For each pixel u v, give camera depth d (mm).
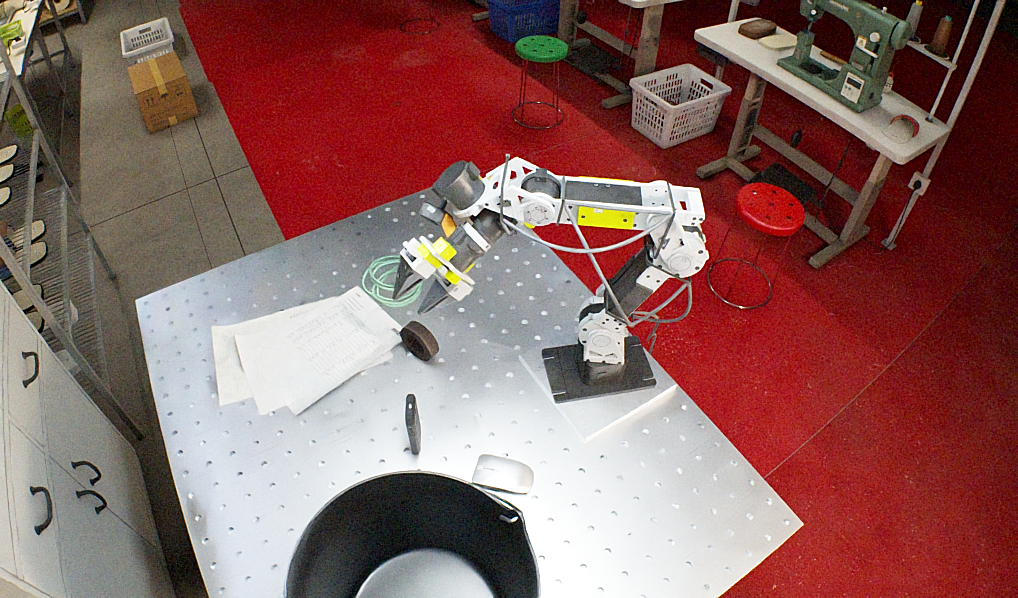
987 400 2067
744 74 4012
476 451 1089
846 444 1985
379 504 847
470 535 890
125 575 1298
